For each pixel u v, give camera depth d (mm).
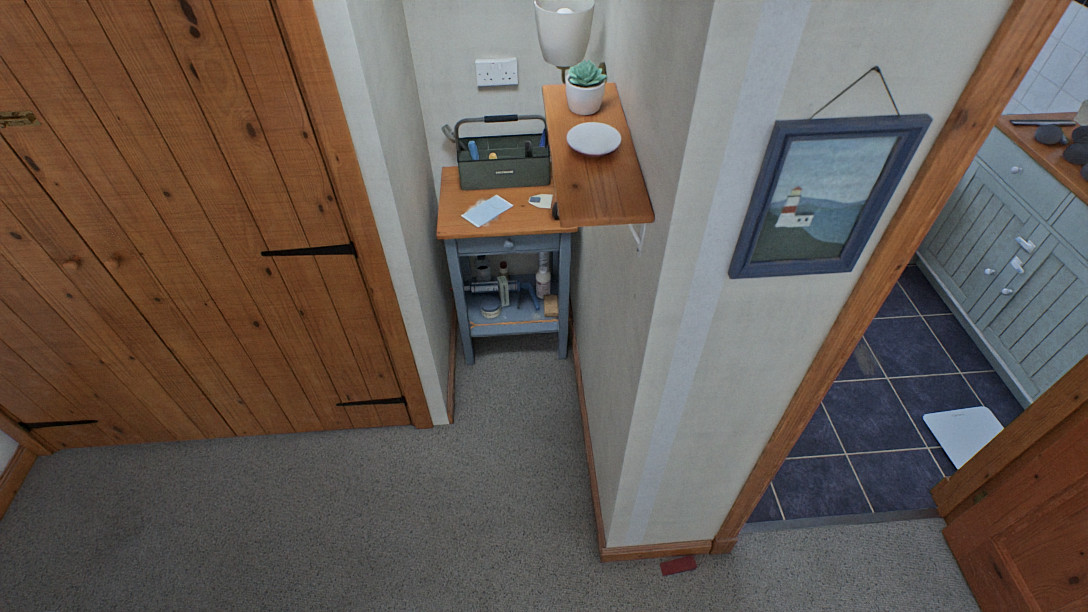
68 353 1908
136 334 1867
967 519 1961
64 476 2256
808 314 1128
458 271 2181
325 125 1368
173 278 1705
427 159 2231
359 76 1305
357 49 1261
